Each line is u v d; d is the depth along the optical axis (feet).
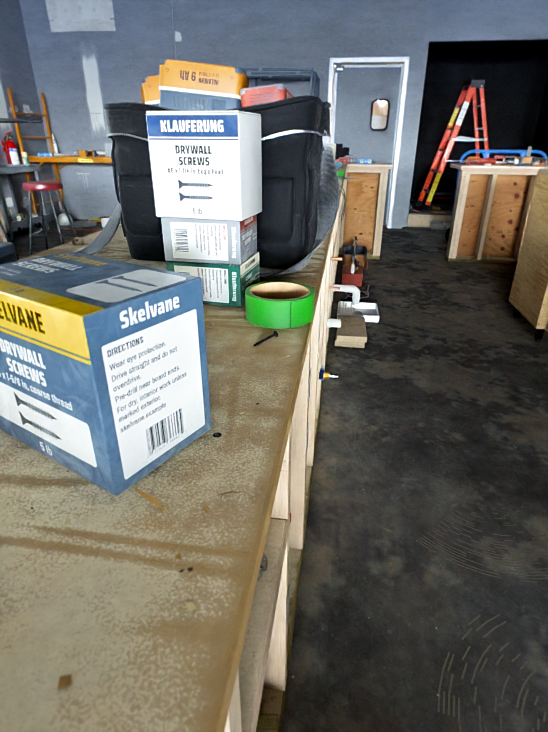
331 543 4.850
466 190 15.138
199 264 2.118
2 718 0.624
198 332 1.105
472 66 24.676
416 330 10.313
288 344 1.771
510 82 24.742
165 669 0.683
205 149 1.899
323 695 3.522
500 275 14.583
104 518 0.953
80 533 0.918
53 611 0.765
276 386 1.470
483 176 15.296
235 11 19.448
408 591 4.339
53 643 0.717
